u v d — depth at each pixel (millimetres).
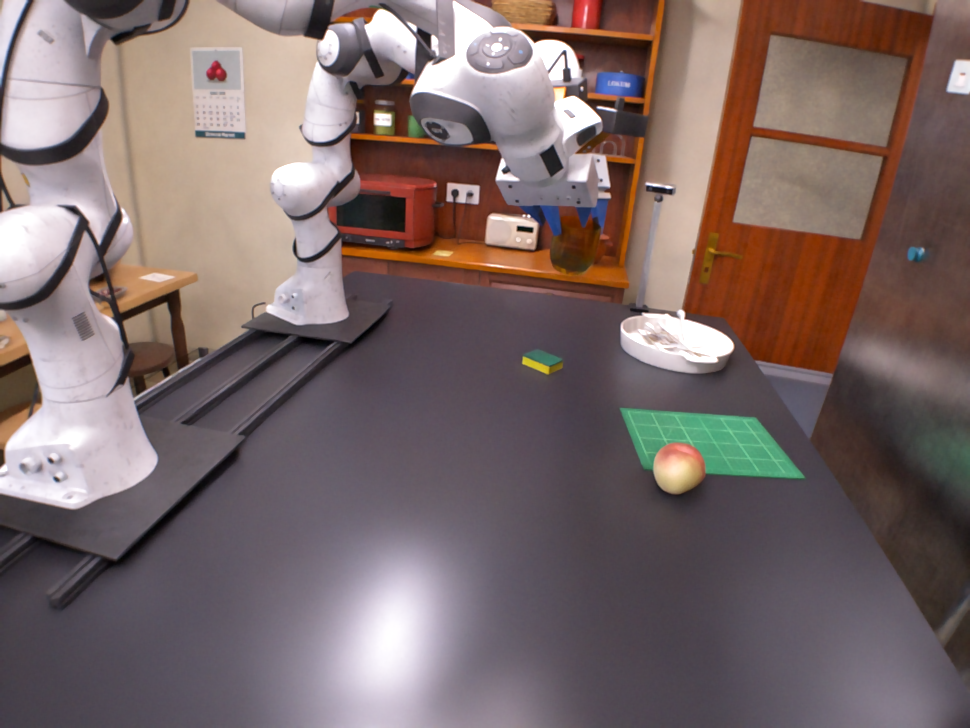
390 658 550
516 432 999
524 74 548
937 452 810
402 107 2446
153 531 680
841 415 1139
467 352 1326
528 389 1167
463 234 2631
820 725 499
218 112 2595
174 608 575
